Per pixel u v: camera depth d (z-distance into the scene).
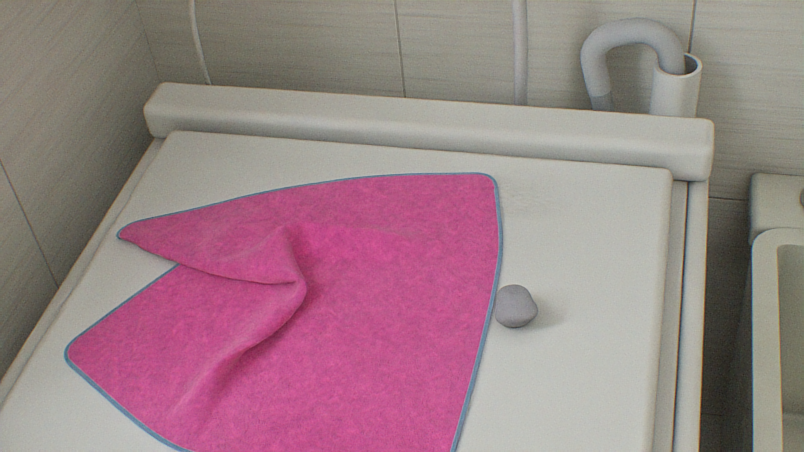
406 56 1.127
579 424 0.769
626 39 1.001
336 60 1.152
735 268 1.236
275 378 0.822
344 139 1.053
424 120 1.029
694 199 0.981
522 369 0.811
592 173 0.973
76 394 0.829
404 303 0.870
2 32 0.925
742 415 0.984
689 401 0.812
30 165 0.989
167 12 1.158
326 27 1.124
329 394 0.806
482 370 0.814
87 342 0.867
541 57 1.090
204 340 0.858
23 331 1.005
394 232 0.920
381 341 0.842
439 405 0.790
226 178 1.012
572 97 1.116
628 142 0.981
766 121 1.083
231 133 1.082
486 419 0.779
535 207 0.946
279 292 0.887
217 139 1.059
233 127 1.075
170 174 1.024
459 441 0.767
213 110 1.073
